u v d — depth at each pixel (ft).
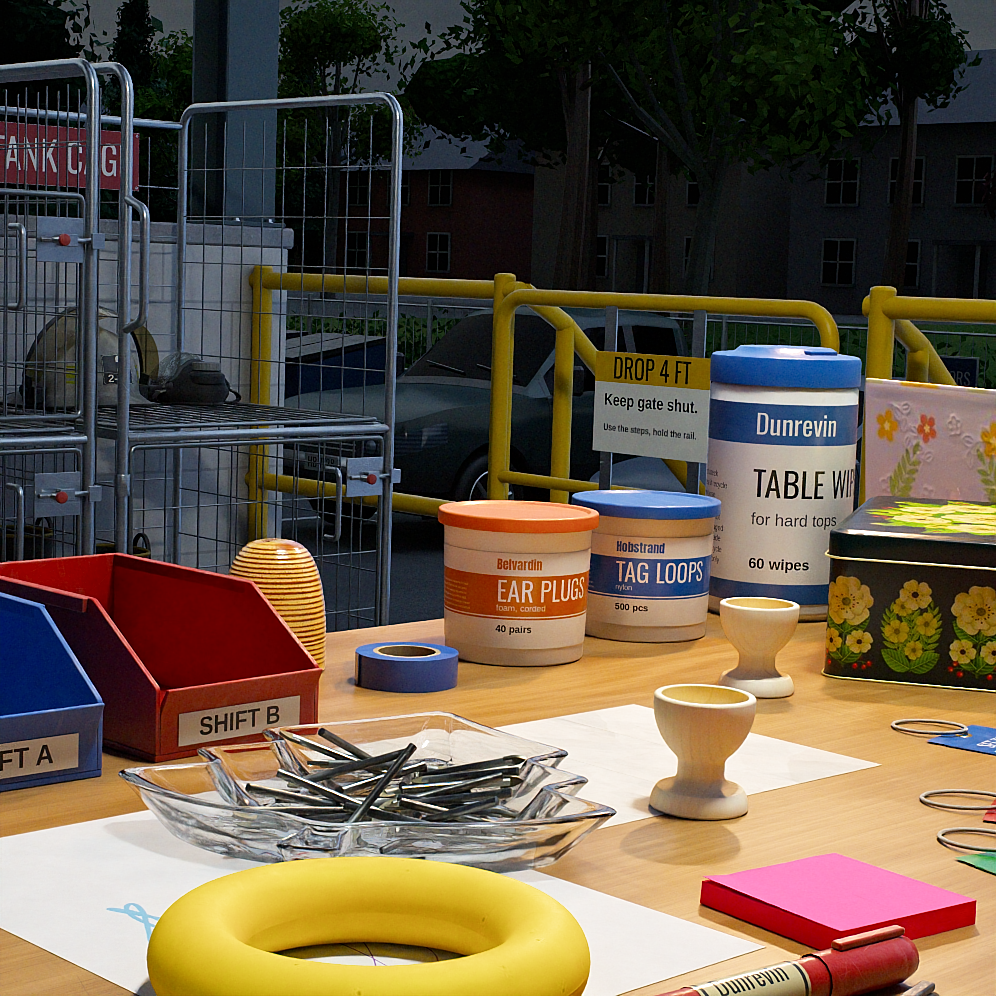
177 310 15.662
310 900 2.404
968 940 2.565
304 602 4.055
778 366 4.839
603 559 4.582
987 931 2.603
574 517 4.243
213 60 16.604
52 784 3.171
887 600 4.195
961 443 5.219
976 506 4.758
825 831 3.053
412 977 2.071
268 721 3.483
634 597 4.560
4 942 2.433
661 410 13.053
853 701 4.014
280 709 3.499
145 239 12.208
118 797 3.108
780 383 4.841
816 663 4.402
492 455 14.195
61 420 12.199
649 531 4.537
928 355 12.480
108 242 15.460
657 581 4.554
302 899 2.398
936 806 3.212
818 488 4.882
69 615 3.480
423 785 3.005
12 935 2.459
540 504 4.497
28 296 15.033
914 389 5.355
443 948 2.430
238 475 16.536
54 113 14.728
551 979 2.146
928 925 2.575
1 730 3.089
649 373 13.110
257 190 16.474
